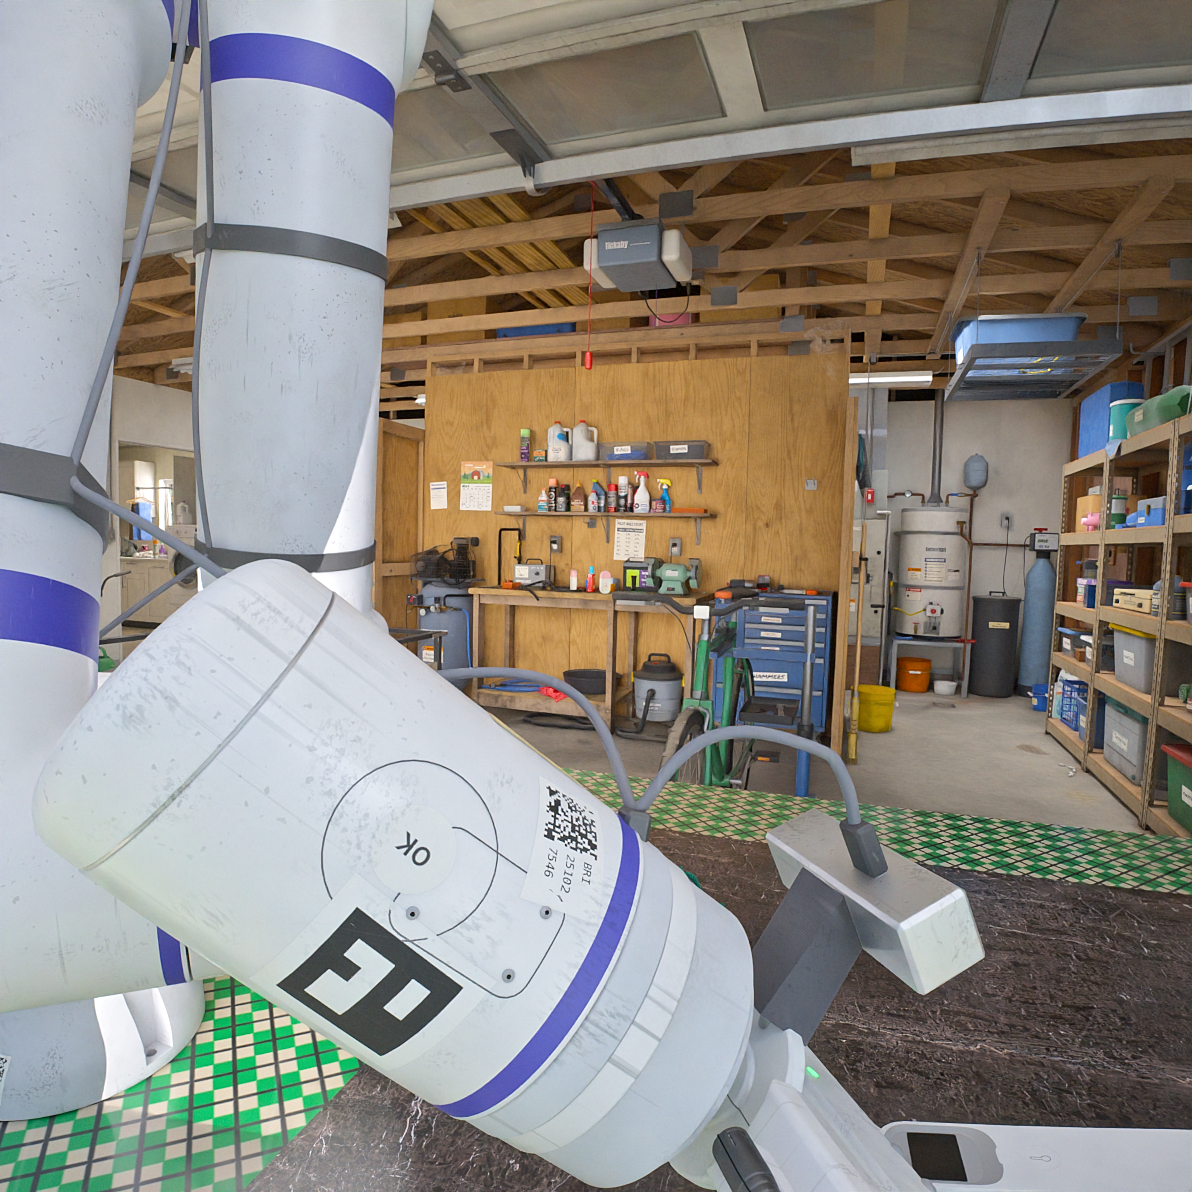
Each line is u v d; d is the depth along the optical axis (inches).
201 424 19.76
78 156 12.92
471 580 199.10
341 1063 21.47
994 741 184.59
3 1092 17.99
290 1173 17.30
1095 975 26.45
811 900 9.81
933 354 189.76
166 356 224.84
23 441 10.98
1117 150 117.98
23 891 9.09
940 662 265.78
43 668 10.50
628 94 159.58
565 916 7.36
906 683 249.74
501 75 156.35
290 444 19.44
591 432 202.81
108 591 246.67
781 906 10.25
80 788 6.24
